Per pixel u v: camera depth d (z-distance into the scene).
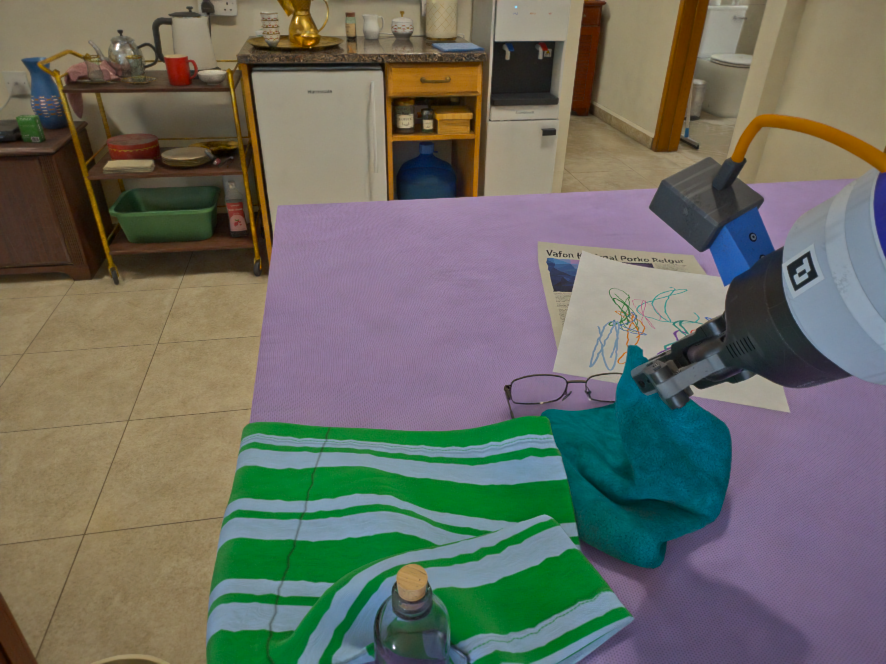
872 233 0.256
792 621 0.402
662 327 0.705
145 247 2.615
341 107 2.396
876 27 2.661
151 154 2.581
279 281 0.793
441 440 0.530
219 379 2.073
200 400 1.977
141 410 1.931
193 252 2.915
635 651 0.383
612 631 0.387
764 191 1.115
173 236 2.649
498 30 2.474
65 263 2.626
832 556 0.446
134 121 2.780
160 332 2.316
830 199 0.298
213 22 2.641
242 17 2.649
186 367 2.128
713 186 0.356
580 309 0.739
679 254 0.875
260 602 0.400
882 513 0.481
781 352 0.321
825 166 2.977
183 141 2.856
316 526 0.453
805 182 1.161
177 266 2.787
